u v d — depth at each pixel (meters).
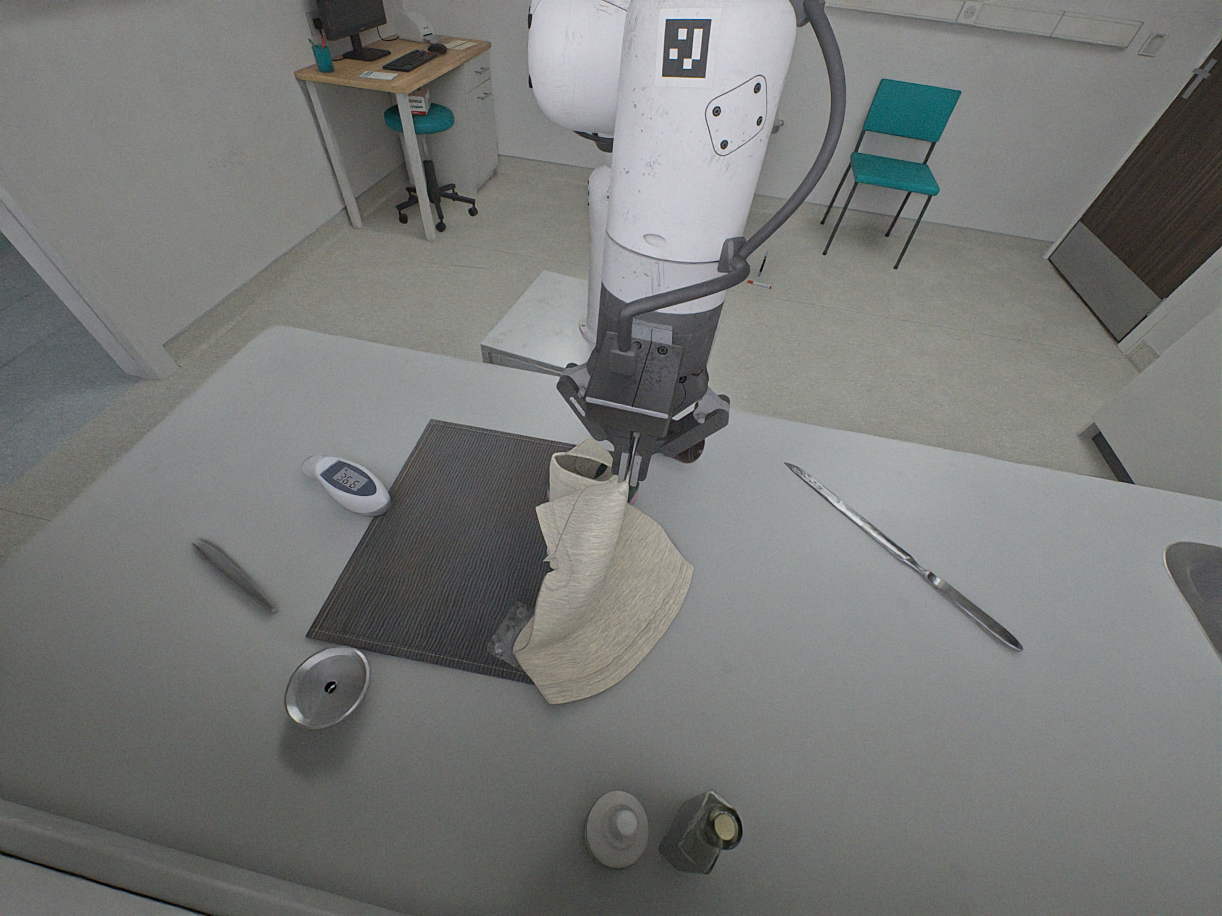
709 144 0.208
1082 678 0.495
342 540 0.535
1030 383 2.297
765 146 0.226
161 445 0.600
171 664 0.441
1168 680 0.500
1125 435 1.845
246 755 0.401
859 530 0.594
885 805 0.412
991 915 0.370
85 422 1.731
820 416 2.037
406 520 0.553
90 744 0.397
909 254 3.088
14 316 2.075
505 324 0.999
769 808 0.405
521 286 2.512
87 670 0.433
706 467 0.642
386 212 2.934
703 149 0.209
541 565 0.529
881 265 2.960
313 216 2.504
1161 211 2.464
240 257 2.131
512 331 0.985
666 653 0.482
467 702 0.440
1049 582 0.566
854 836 0.396
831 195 3.185
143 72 1.623
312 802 0.385
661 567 0.521
